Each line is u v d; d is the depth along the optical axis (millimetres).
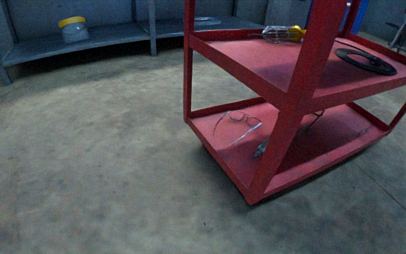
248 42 702
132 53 1778
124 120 1070
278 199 756
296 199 756
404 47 3088
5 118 1048
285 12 2202
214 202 743
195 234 647
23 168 796
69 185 756
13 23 1530
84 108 1139
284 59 599
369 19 3432
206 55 569
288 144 432
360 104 1313
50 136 956
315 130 876
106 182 782
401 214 682
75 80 1391
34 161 830
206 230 659
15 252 529
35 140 928
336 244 612
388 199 742
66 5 1652
